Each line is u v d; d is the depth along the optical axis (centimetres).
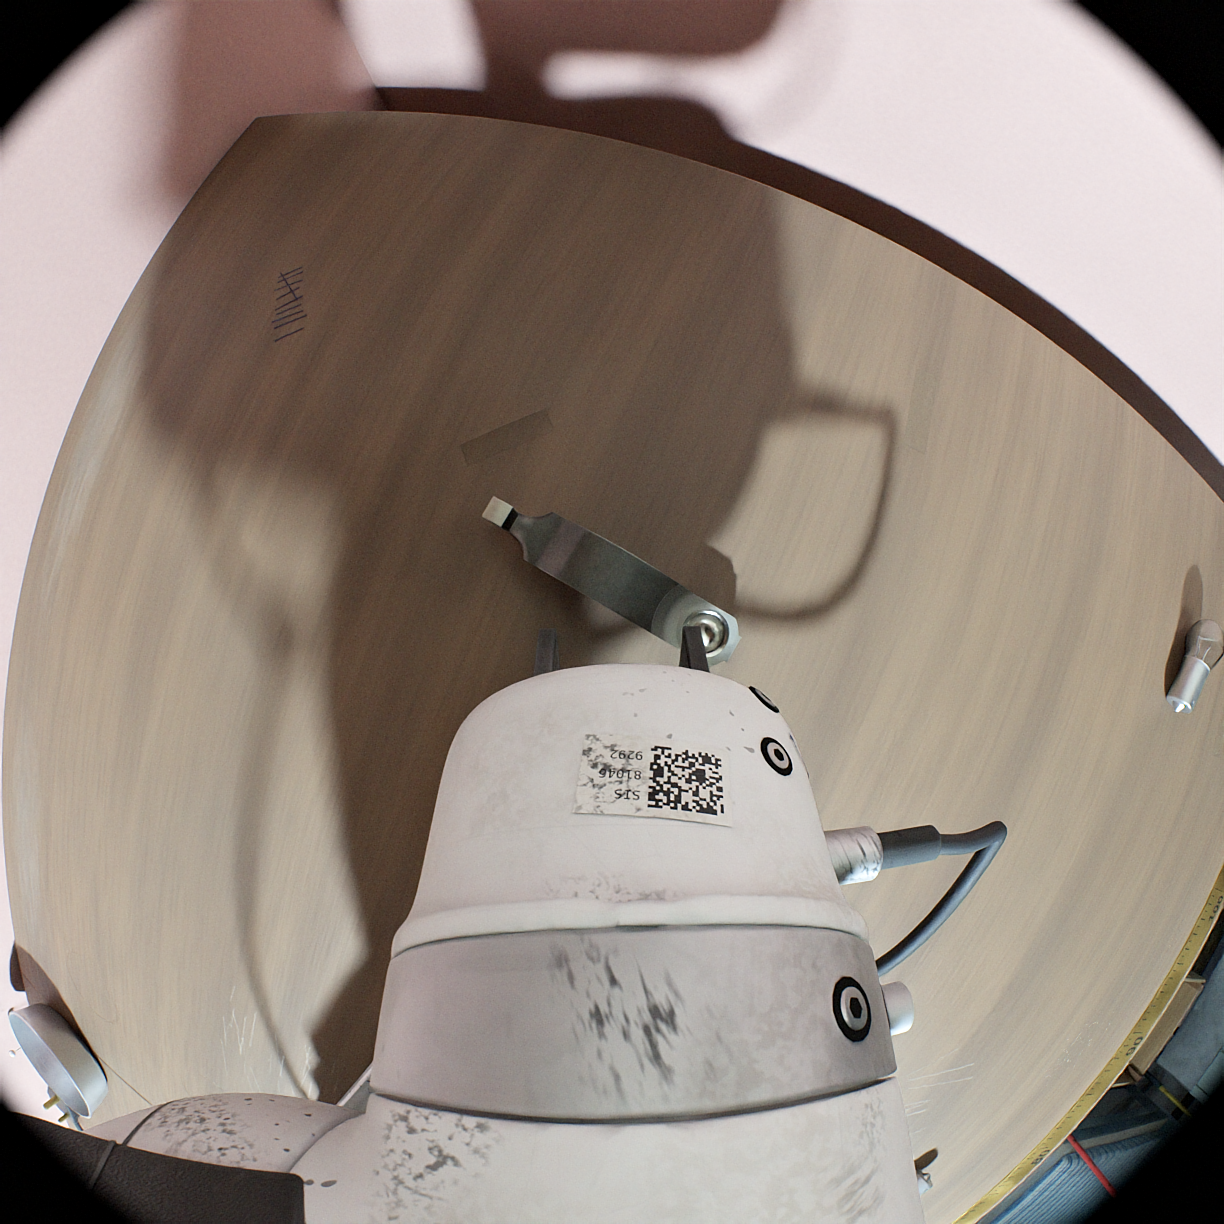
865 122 18.2
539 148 17.6
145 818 18.2
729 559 16.9
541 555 15.6
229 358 18.2
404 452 17.6
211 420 18.2
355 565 17.7
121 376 18.7
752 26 15.0
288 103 20.2
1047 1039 15.6
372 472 17.7
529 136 17.6
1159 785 15.6
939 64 12.5
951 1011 16.1
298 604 17.8
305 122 18.4
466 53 21.2
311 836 17.7
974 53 10.8
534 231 17.5
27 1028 17.2
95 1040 18.8
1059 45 7.7
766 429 16.9
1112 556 16.0
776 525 16.9
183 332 18.4
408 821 17.4
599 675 9.7
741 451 17.0
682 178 17.2
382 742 17.5
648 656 17.0
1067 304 21.4
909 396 16.6
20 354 14.2
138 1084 18.5
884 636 16.6
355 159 18.1
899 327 16.7
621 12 16.3
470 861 7.3
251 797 17.8
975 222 20.5
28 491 18.1
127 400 18.6
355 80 23.1
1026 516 16.3
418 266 17.7
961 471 16.5
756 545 16.9
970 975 16.1
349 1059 17.5
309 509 17.8
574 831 7.2
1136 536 15.9
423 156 17.9
